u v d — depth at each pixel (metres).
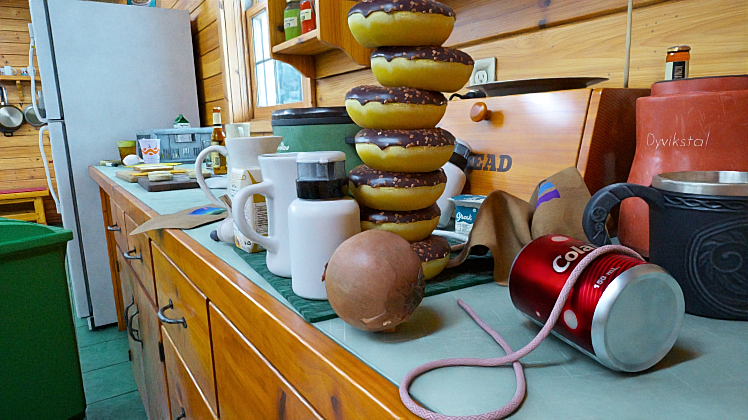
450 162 0.693
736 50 0.636
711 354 0.308
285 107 2.109
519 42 0.921
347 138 0.896
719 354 0.308
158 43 2.616
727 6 0.638
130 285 1.537
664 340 0.289
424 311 0.396
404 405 0.265
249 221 0.573
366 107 0.411
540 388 0.277
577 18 0.818
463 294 0.432
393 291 0.325
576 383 0.280
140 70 2.586
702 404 0.256
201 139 2.349
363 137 0.424
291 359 0.373
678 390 0.270
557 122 0.604
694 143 0.457
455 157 0.688
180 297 0.821
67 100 2.427
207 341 0.686
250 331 0.455
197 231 0.746
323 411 0.334
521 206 0.481
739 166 0.446
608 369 0.295
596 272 0.285
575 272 0.289
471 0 1.008
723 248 0.347
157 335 1.138
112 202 1.702
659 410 0.252
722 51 0.649
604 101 0.565
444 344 0.336
